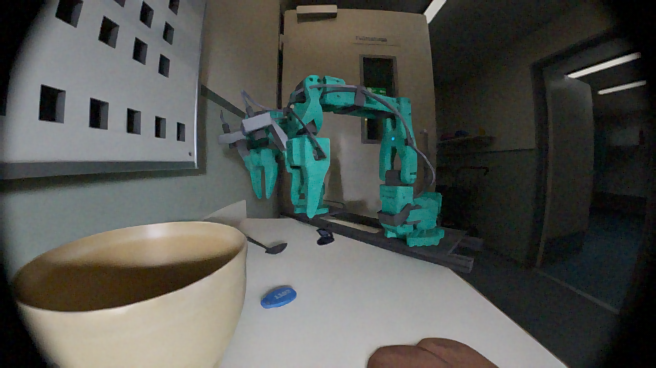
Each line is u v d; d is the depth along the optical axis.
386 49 1.113
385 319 0.195
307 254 0.368
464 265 0.276
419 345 0.153
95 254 0.132
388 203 0.340
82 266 0.117
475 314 0.183
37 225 0.103
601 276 1.178
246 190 0.670
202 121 0.396
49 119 0.111
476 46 1.805
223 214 0.467
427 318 0.189
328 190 1.182
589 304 0.935
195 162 0.306
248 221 0.586
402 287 0.253
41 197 0.109
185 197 0.342
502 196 1.996
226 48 0.475
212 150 0.444
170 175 0.301
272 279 0.279
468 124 2.557
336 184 1.179
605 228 2.207
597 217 2.806
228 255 0.186
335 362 0.144
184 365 0.081
